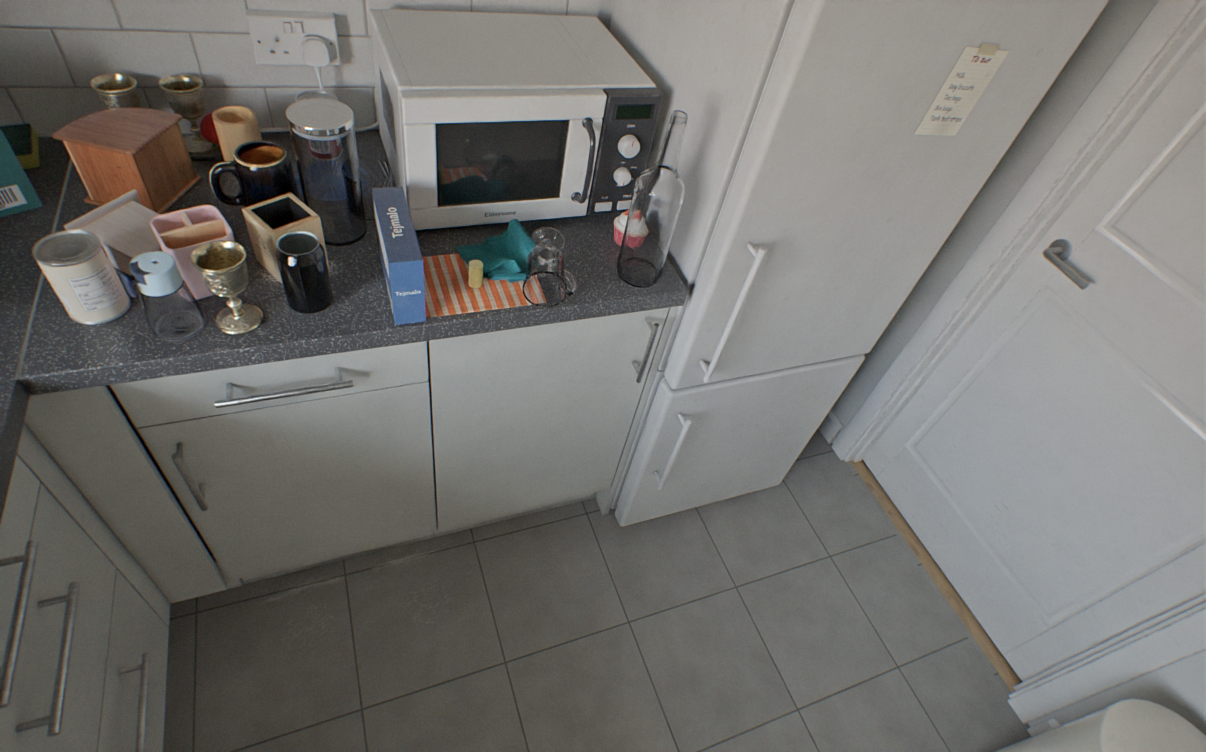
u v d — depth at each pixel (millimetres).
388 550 1705
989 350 1689
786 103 917
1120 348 1397
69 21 1072
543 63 1136
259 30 1148
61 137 990
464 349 1157
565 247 1222
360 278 1071
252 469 1192
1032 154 1447
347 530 1458
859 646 1750
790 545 1925
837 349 1500
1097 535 1506
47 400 906
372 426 1223
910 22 889
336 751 1389
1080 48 1324
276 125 1310
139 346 905
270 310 991
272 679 1460
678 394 1400
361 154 1312
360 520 1447
